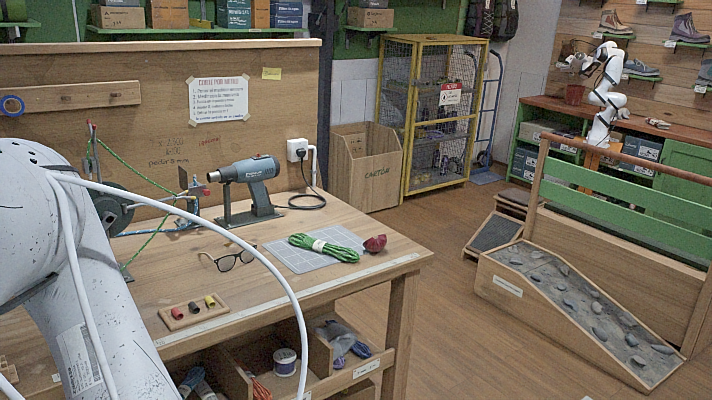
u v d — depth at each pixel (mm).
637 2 4072
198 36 3352
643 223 2738
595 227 3089
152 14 2904
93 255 346
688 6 3931
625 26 4238
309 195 2068
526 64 5112
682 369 2650
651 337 2763
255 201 1836
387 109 4540
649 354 2657
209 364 1697
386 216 4175
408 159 4261
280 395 1636
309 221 1862
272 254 1623
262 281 1480
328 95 3874
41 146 332
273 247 1664
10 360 1131
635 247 2885
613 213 2855
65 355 337
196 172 1846
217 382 1668
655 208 2677
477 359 2631
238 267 1543
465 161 4778
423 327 2851
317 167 3554
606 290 2998
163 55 1648
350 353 1839
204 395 1587
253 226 1799
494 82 5287
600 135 3861
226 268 1516
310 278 1509
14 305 288
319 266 1570
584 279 3024
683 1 3940
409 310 1758
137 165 1713
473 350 2695
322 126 3944
